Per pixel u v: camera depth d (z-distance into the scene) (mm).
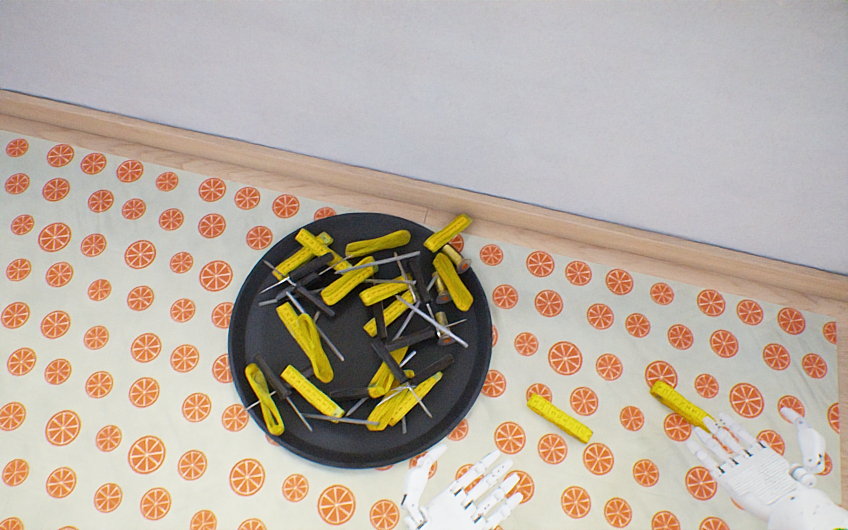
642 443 864
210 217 981
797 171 720
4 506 805
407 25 650
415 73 721
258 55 759
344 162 964
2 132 1031
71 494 813
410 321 919
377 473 838
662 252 950
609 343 920
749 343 927
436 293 938
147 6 719
